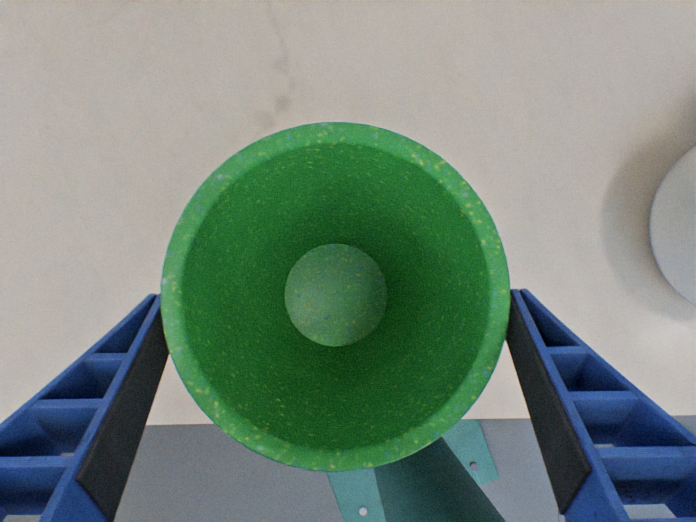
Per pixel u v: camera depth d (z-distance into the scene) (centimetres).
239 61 22.1
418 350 15.4
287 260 19.9
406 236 16.2
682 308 22.6
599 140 22.8
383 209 15.6
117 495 9.1
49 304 21.3
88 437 8.5
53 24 21.8
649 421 9.1
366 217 17.1
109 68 21.9
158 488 109.8
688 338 22.5
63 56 21.8
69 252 21.4
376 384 15.4
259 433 11.3
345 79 22.3
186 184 21.8
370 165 12.9
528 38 22.8
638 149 22.8
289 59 22.3
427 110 22.5
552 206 22.5
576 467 8.4
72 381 9.9
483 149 22.5
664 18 23.2
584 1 23.1
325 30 22.4
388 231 17.2
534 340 10.5
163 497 109.8
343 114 22.3
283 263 19.7
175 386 21.4
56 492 7.6
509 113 22.6
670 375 22.4
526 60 22.8
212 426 111.0
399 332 18.1
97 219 21.5
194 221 11.4
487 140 22.5
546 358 10.0
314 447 11.5
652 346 22.4
